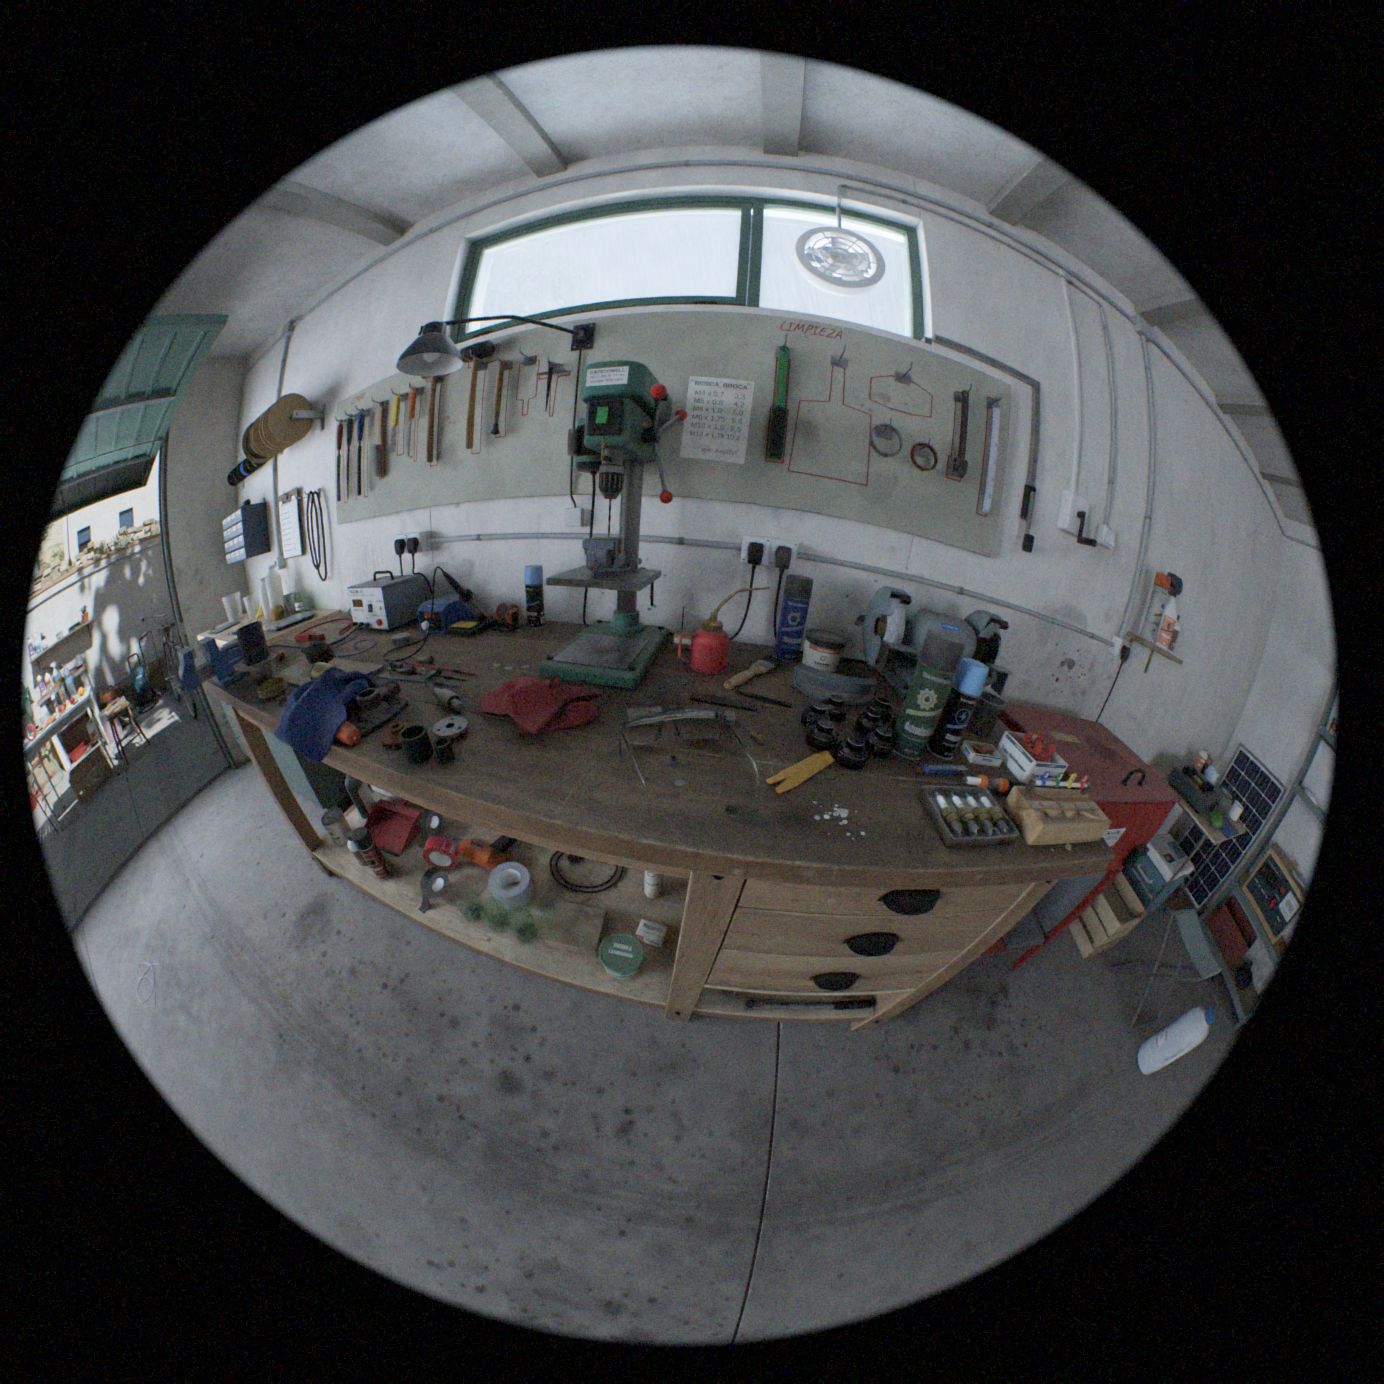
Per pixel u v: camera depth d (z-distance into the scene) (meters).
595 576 0.644
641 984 0.784
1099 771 0.500
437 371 0.503
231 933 0.531
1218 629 0.460
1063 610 0.730
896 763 0.515
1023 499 0.633
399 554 0.931
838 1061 0.664
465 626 0.871
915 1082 0.547
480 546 0.955
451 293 0.569
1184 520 0.401
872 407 0.620
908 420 0.614
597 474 0.799
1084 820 0.319
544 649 0.823
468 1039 0.643
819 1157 0.403
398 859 0.991
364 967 0.720
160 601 1.465
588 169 0.307
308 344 0.578
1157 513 0.458
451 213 0.358
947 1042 0.635
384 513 0.907
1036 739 0.493
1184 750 0.737
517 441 0.776
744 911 0.469
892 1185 0.264
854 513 0.747
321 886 0.910
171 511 0.527
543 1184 0.313
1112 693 0.779
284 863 0.916
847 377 0.597
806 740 0.552
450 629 0.872
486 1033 0.676
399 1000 0.674
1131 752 0.573
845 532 0.797
